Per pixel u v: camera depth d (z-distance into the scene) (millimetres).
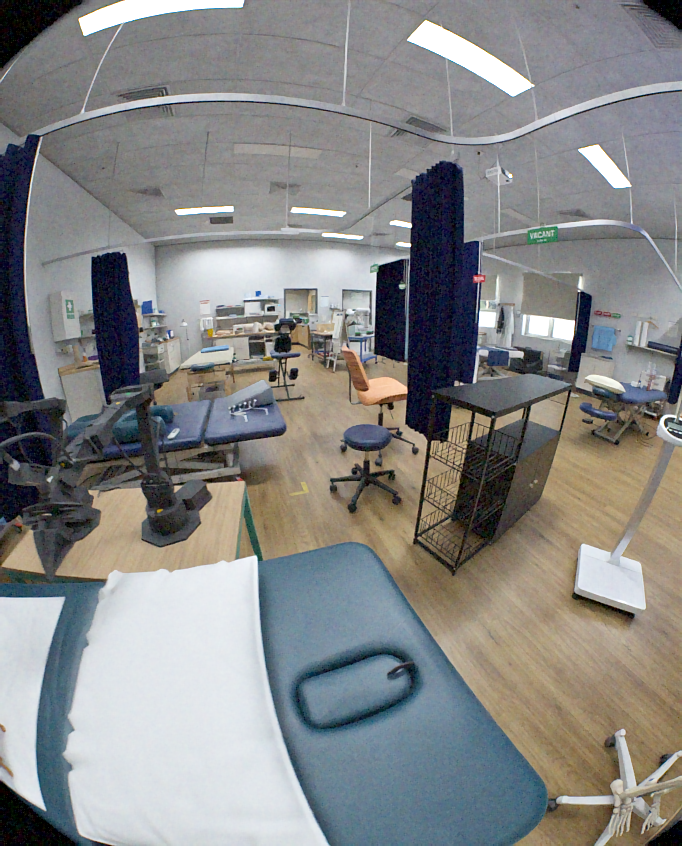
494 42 769
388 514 1820
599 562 1151
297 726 265
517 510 1597
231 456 2494
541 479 1729
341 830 122
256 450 2628
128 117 1217
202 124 1769
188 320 6925
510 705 667
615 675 635
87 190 2144
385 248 8392
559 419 3624
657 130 876
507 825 99
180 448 1717
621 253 3856
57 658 232
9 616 238
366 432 1873
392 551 1509
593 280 4660
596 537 1449
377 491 2067
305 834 98
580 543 1427
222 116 1725
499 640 947
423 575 1341
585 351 5281
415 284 1734
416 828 122
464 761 206
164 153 2084
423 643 404
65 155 1242
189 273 6456
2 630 200
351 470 2281
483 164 2768
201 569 436
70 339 2515
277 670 348
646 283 3570
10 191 359
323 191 4086
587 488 1987
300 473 2275
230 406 2248
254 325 5915
